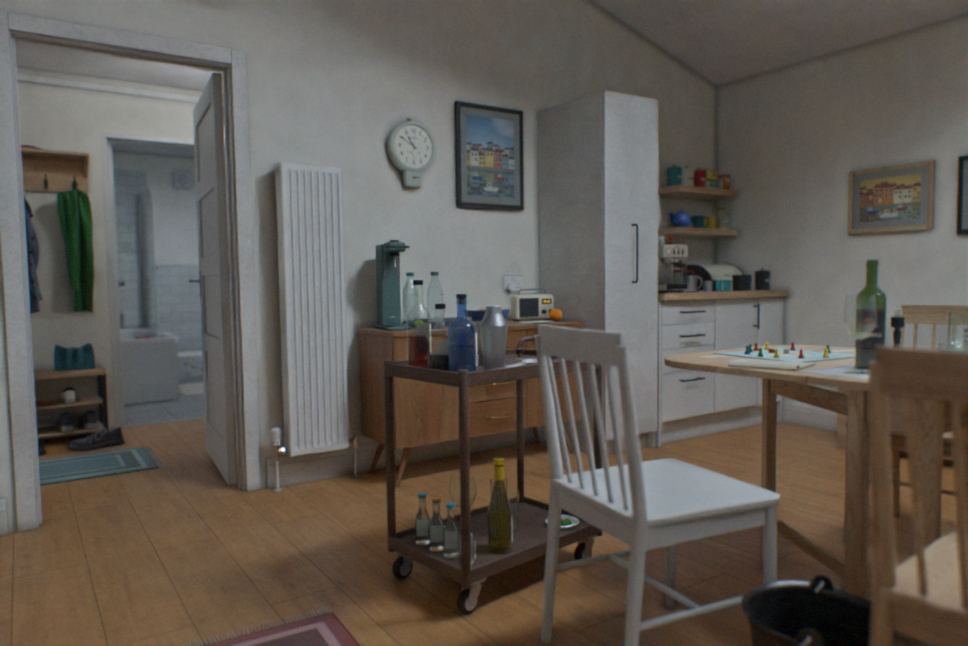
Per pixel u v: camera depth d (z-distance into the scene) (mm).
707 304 4313
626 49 4625
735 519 1697
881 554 1209
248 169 3294
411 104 3767
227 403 3427
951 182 3884
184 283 7638
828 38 4260
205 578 2374
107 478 3627
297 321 3339
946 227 3916
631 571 1581
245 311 3317
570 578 2335
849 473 1794
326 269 3411
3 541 2746
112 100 4748
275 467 3428
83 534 2812
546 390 1878
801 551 2538
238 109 3256
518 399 2713
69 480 3583
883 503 1193
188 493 3347
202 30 3166
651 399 4073
